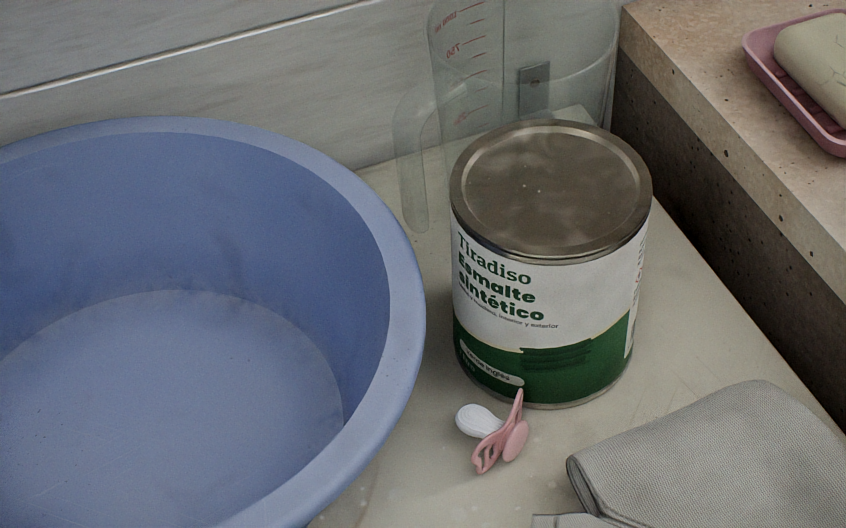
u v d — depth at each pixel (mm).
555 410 782
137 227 828
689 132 897
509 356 753
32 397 794
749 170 836
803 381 854
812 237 790
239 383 795
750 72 877
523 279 702
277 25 836
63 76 801
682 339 816
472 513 735
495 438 736
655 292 844
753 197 842
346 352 775
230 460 756
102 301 846
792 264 822
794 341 849
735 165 851
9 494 746
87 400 791
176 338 822
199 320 832
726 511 699
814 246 791
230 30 824
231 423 774
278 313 832
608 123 1017
